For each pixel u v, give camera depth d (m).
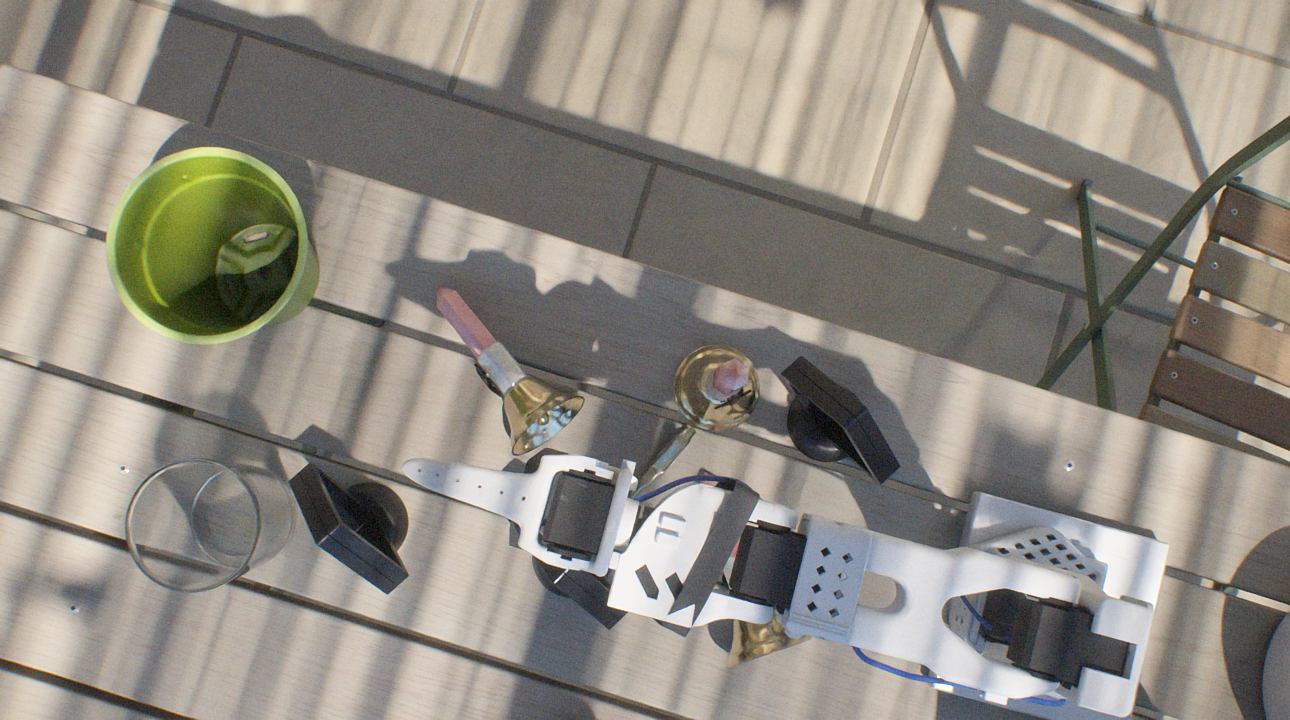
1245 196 1.074
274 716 0.731
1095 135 1.542
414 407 0.751
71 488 0.741
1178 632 0.750
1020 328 1.518
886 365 0.761
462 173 1.518
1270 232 1.071
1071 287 1.525
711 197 1.523
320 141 1.517
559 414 0.746
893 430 0.757
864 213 1.528
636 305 0.761
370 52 1.529
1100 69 1.551
